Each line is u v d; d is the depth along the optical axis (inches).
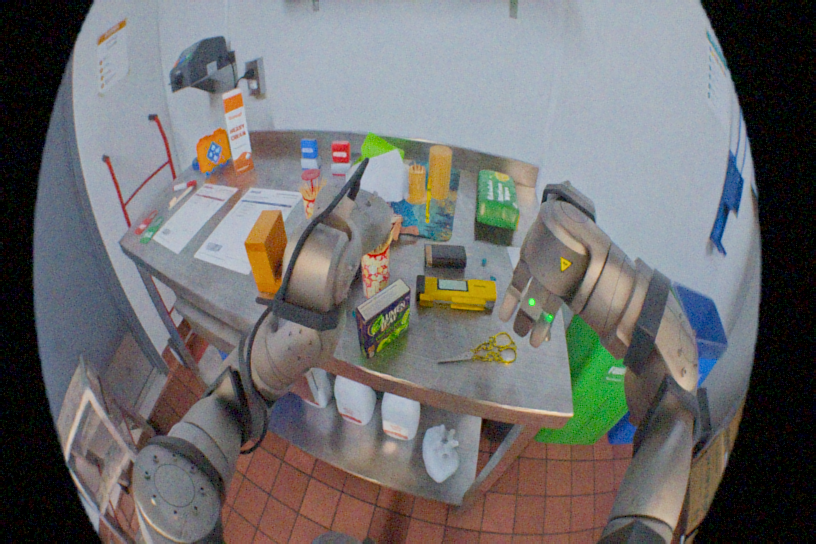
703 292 26.44
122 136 30.30
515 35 23.85
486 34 24.90
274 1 27.59
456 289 19.39
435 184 27.47
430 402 16.31
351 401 36.96
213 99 37.94
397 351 17.13
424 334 17.96
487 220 24.58
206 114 39.94
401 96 31.59
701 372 22.60
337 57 30.72
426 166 33.16
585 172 28.66
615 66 20.52
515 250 23.25
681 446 3.05
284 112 36.59
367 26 27.84
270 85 34.69
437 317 18.84
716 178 17.14
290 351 8.75
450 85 29.26
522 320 12.35
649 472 3.45
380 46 28.86
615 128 24.22
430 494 33.97
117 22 17.96
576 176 29.41
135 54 27.05
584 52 21.59
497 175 27.97
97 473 20.39
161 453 4.45
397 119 33.29
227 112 28.61
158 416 42.37
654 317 4.93
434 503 39.29
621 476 35.21
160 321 47.80
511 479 40.74
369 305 15.64
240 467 40.47
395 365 16.49
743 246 15.35
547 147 29.06
